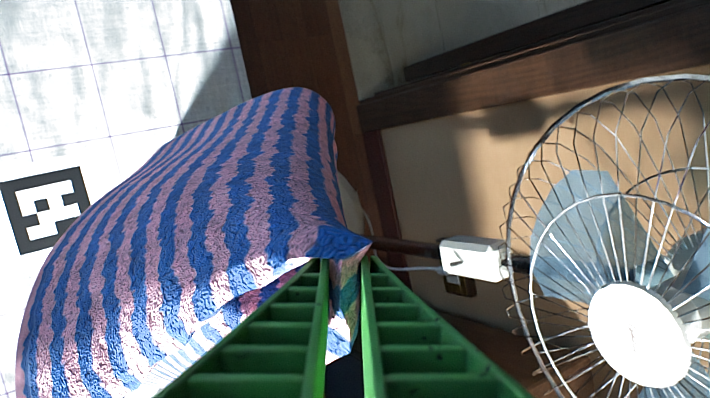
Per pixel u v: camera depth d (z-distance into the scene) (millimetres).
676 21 743
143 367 170
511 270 686
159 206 211
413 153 1354
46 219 498
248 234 159
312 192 187
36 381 190
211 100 565
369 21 1523
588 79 877
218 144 303
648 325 466
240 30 1358
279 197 177
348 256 138
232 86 575
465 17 1679
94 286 197
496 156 1113
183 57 551
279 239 148
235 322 174
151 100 538
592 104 898
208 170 231
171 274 171
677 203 816
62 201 503
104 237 221
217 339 183
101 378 176
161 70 542
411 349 94
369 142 1496
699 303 485
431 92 1217
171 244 180
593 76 868
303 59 1436
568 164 967
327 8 1466
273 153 242
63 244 251
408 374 85
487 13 1719
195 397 83
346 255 137
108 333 179
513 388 80
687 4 740
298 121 316
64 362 186
